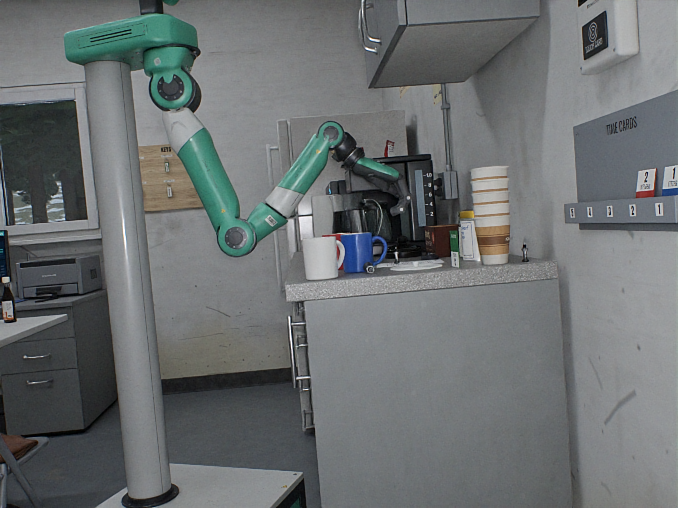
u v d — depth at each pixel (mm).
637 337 1150
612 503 1307
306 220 3020
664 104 1001
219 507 1684
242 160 4064
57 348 3364
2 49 3946
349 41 4065
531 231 1637
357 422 1414
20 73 3960
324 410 1408
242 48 4029
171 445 3109
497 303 1418
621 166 1150
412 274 1404
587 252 1324
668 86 991
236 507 1675
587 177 1288
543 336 1428
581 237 1347
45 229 3990
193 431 3299
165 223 4057
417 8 1385
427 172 2097
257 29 4028
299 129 2996
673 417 1056
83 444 3235
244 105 4048
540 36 1473
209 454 2940
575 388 1444
